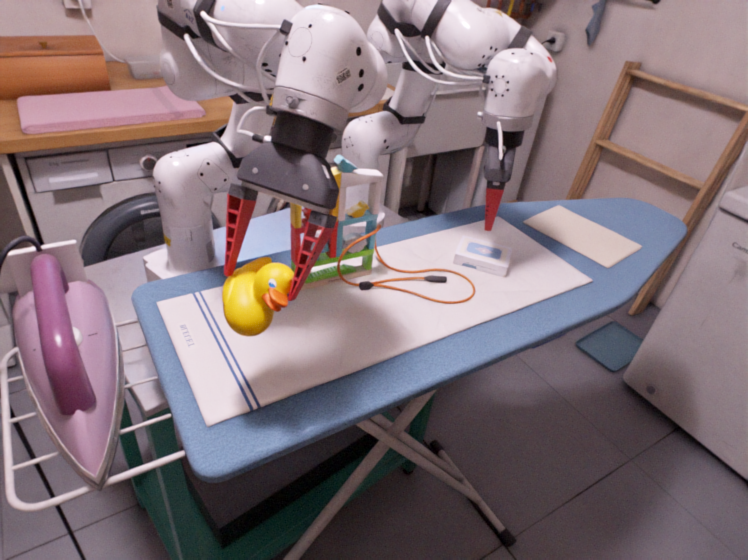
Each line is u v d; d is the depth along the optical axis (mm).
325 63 464
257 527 1281
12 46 1438
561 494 1603
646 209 1183
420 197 2969
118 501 1454
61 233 1483
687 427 1796
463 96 2187
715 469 1734
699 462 1751
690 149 2172
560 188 2793
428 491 1569
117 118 1363
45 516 1401
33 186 1381
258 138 523
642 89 2284
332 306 789
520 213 1107
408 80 996
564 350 2153
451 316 794
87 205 1477
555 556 1443
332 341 725
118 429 588
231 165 820
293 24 475
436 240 978
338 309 784
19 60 1411
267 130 793
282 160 498
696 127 2131
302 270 531
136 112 1400
